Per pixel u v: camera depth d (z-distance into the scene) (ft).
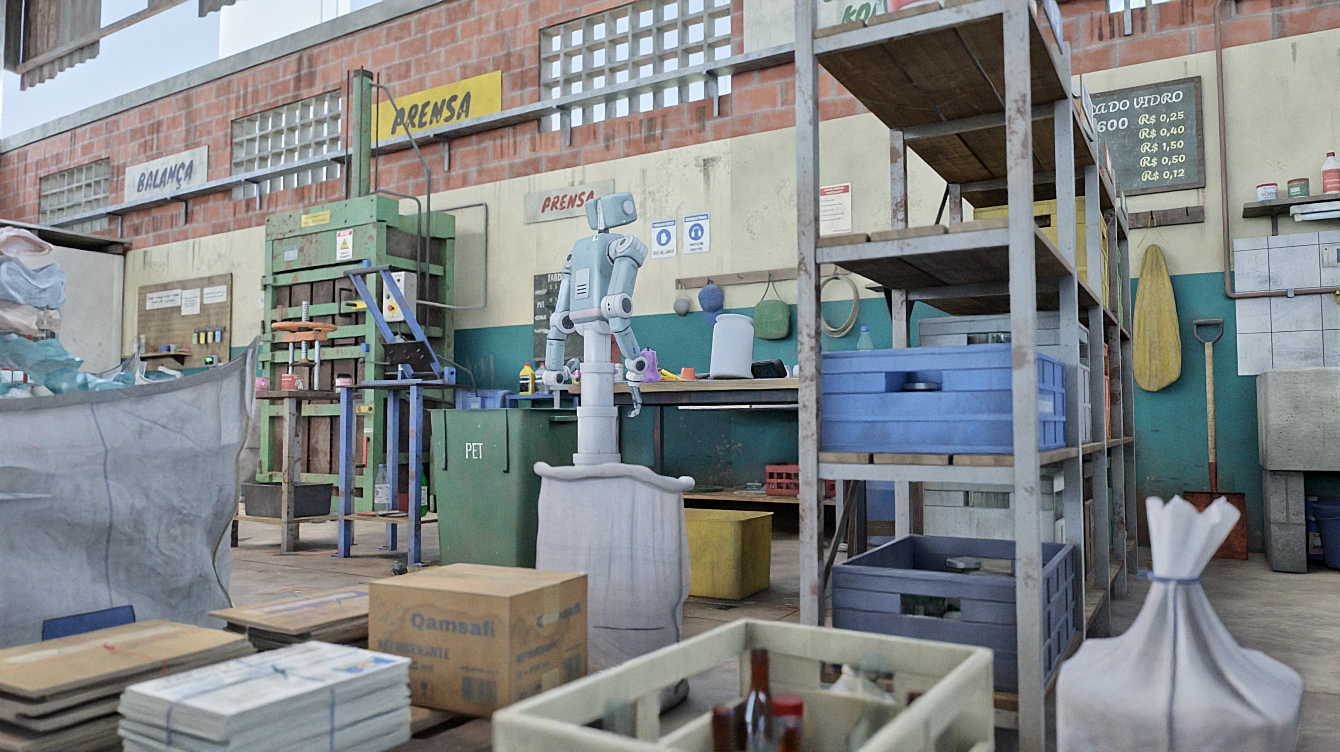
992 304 8.480
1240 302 13.970
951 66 6.263
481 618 4.764
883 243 5.521
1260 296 13.742
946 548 7.118
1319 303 13.442
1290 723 3.372
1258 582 11.202
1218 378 14.104
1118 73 15.039
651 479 6.163
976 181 9.234
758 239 18.370
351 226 19.976
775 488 16.117
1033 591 4.965
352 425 15.098
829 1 17.803
